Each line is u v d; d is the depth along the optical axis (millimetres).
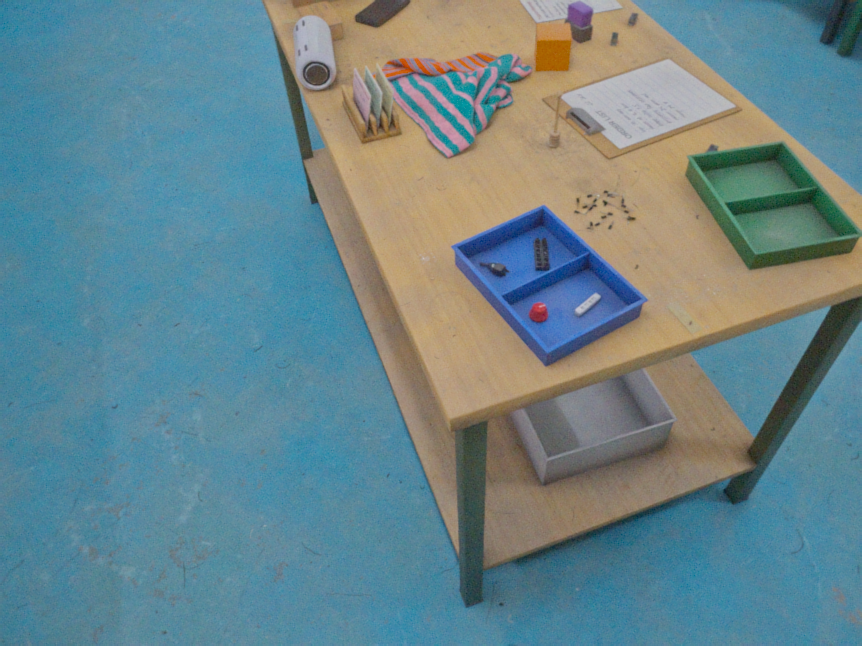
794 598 1588
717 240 1138
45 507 1806
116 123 2911
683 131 1325
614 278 1051
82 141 2839
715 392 1724
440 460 1634
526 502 1558
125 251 2412
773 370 1989
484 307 1065
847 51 2995
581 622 1573
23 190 2650
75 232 2485
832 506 1724
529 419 1691
